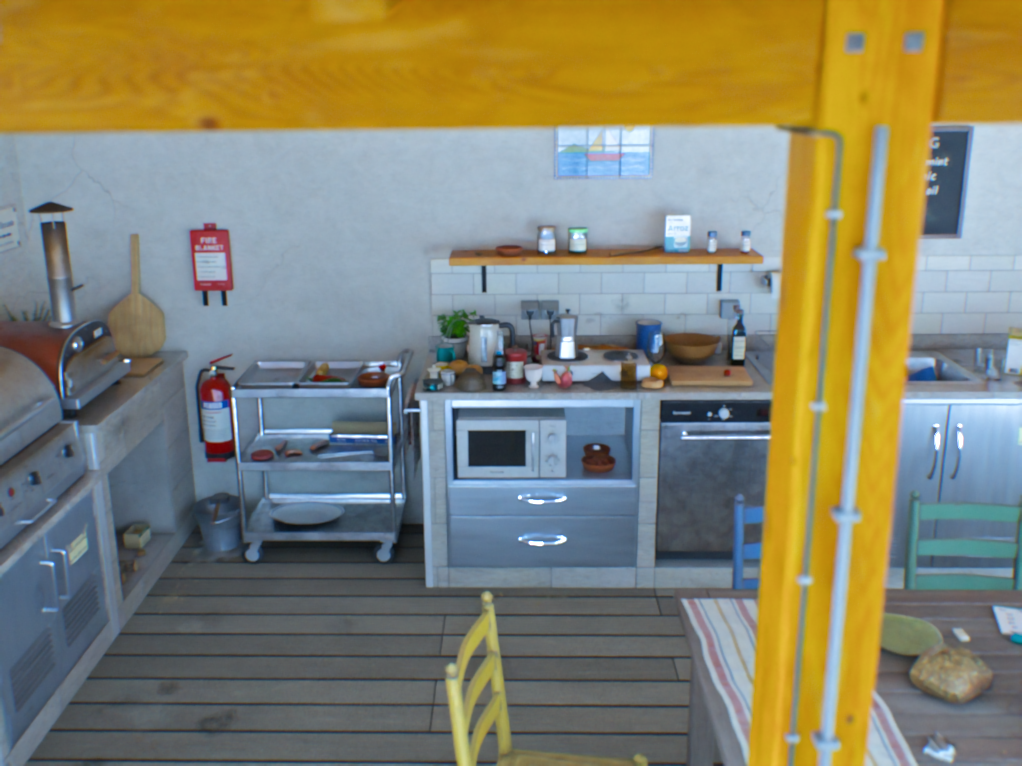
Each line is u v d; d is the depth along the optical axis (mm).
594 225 4615
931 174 4503
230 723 3478
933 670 2323
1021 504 3089
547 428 4180
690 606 2735
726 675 2416
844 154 1228
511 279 4681
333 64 1215
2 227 4436
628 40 1200
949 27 1189
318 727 3452
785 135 4489
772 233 4607
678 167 4537
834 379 1304
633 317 4717
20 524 3294
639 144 4505
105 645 3917
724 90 1213
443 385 4231
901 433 4134
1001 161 4498
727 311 4648
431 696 3622
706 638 2578
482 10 1194
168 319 4778
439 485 4264
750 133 4490
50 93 1231
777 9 1187
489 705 2520
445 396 4126
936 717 2256
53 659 3475
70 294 3982
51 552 3472
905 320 1281
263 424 4865
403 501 4924
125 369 4279
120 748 3353
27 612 3301
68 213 4653
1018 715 2260
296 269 4700
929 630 2589
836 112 1215
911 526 3125
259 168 4579
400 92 1222
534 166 4549
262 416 4851
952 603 2742
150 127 1241
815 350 1294
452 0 1192
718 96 1215
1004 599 2759
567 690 3648
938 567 4291
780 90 1211
